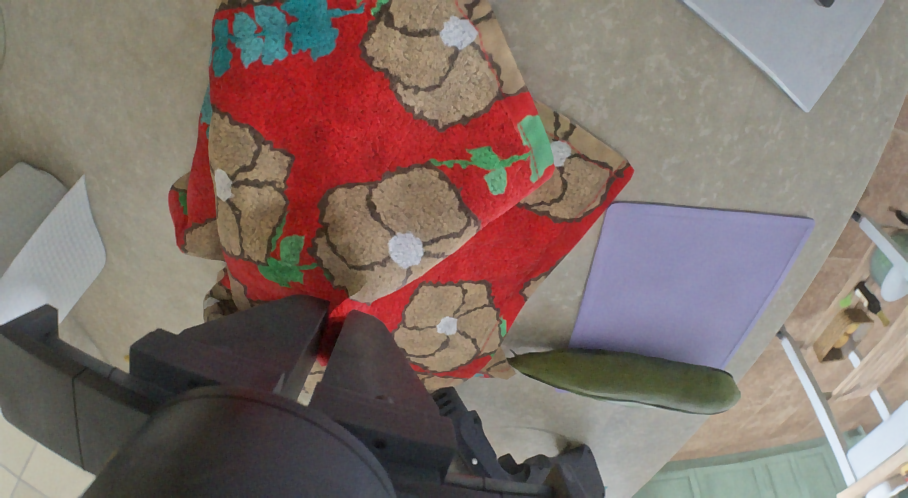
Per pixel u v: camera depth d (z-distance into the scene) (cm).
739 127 15.5
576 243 19.6
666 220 18.8
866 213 118.6
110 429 5.8
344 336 13.1
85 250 19.4
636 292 22.0
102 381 5.9
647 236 19.4
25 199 15.6
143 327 27.2
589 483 31.6
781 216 18.2
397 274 15.4
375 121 14.0
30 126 15.5
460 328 21.6
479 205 15.9
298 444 5.4
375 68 12.7
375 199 15.2
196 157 15.6
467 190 15.6
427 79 13.4
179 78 14.8
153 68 14.3
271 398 6.1
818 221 18.3
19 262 13.1
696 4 11.7
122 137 16.5
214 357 7.8
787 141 15.6
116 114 15.6
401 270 15.4
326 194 14.8
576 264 21.0
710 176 17.2
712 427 226.7
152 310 25.6
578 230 19.1
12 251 14.0
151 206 19.3
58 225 16.4
